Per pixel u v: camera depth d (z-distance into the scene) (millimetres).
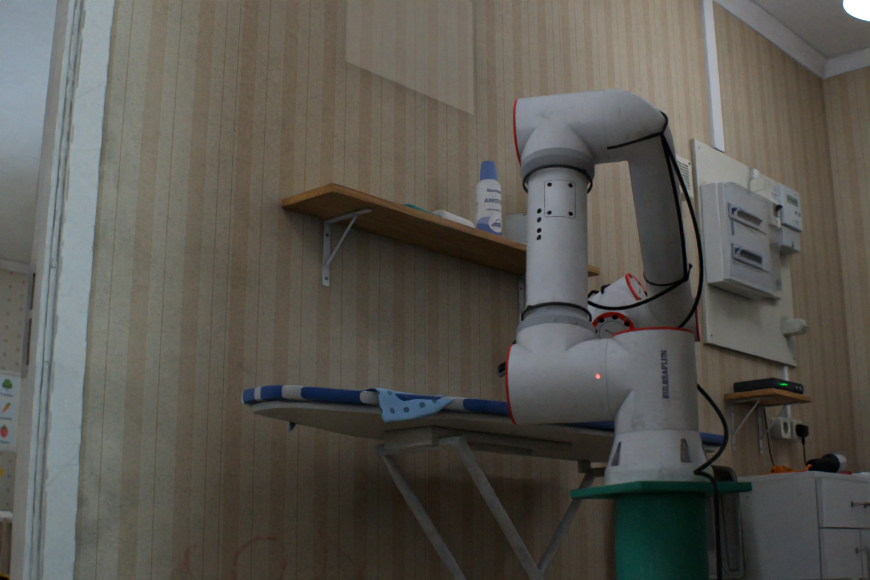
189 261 2073
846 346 4204
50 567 1751
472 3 2844
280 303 2217
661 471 1513
